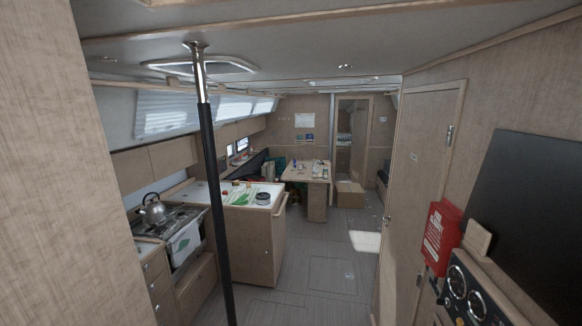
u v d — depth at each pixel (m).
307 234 3.014
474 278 0.595
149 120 1.397
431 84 0.954
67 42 0.229
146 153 1.812
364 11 0.390
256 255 2.040
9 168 0.190
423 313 0.959
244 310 1.922
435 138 0.905
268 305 1.965
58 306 0.229
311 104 4.234
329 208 3.734
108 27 0.450
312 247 2.740
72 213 0.240
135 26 0.450
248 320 1.831
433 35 0.568
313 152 4.515
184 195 2.222
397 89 3.028
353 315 1.850
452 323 0.744
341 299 2.005
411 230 1.117
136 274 0.327
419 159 1.054
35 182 0.208
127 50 0.638
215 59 0.751
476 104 0.667
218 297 2.059
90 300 0.262
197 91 0.616
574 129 0.396
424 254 0.877
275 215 1.915
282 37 0.557
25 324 0.203
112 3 0.347
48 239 0.219
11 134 0.190
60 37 0.222
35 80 0.205
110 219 0.284
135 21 0.424
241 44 0.612
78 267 0.248
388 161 4.183
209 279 2.064
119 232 0.297
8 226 0.190
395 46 0.677
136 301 0.328
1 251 0.186
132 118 1.287
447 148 0.807
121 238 0.300
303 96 4.220
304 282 2.208
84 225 0.253
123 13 0.385
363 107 4.207
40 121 0.210
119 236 0.297
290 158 4.660
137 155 1.726
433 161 0.915
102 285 0.276
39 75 0.207
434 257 0.797
